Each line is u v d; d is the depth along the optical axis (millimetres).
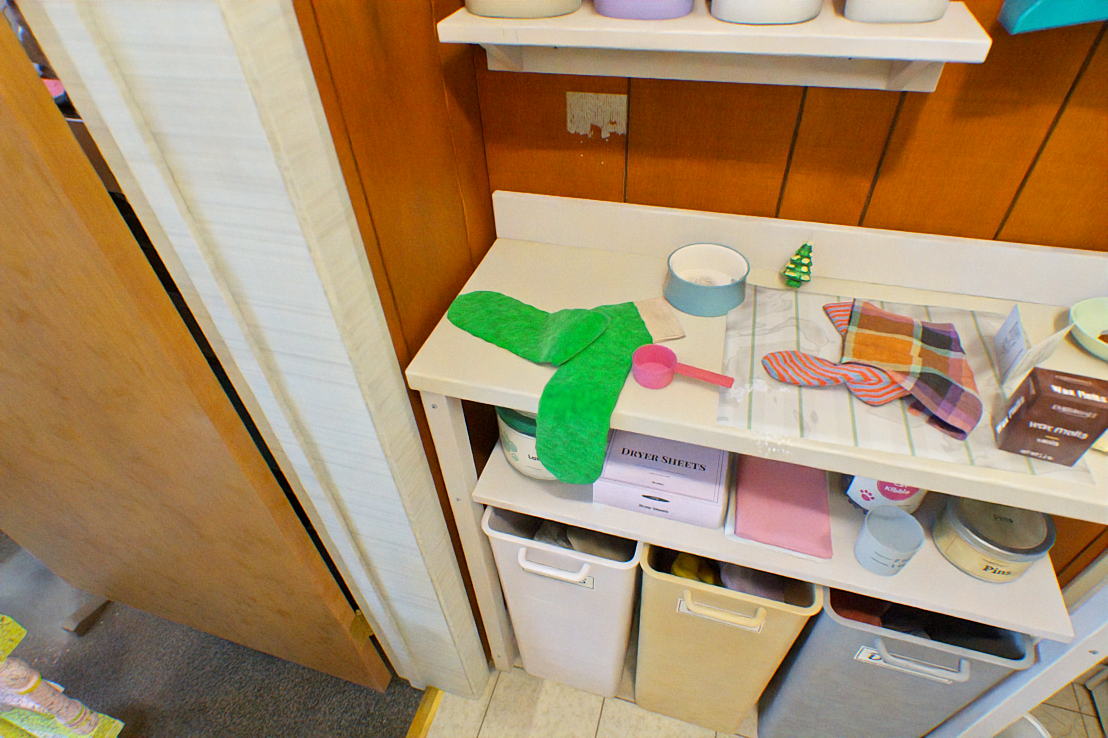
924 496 778
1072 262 684
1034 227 699
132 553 1139
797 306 743
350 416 677
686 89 711
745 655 934
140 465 842
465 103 760
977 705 865
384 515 815
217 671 1335
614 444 852
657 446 845
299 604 1047
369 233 606
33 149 477
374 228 617
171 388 669
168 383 664
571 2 606
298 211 501
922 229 738
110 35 435
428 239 727
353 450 724
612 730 1215
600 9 598
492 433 1080
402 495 773
